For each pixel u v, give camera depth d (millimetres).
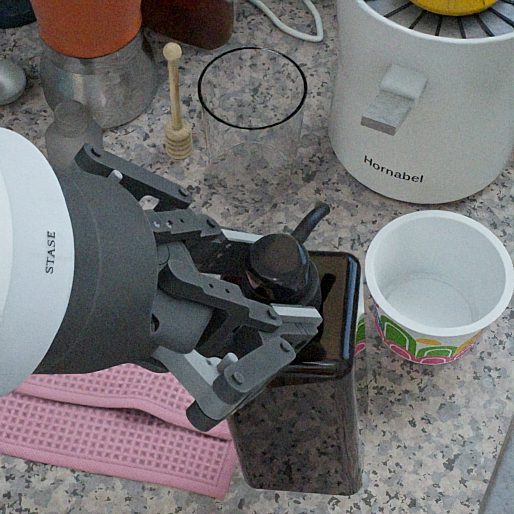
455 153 743
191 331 414
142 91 828
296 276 485
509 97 714
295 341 484
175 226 452
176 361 412
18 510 675
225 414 414
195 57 880
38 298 336
